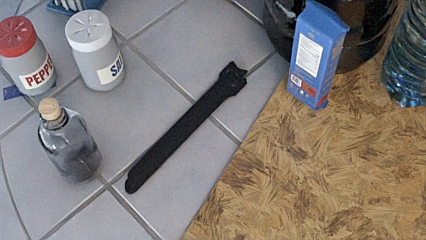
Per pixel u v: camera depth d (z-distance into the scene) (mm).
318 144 481
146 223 459
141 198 466
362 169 471
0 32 449
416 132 485
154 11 546
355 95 501
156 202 465
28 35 447
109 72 484
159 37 533
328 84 460
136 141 488
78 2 526
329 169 472
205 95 501
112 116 498
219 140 487
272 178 469
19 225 458
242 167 473
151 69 518
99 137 490
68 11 544
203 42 529
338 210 457
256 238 449
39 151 485
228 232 451
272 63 518
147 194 468
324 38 396
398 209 456
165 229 455
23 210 463
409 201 459
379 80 507
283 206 459
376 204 458
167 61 521
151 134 490
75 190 470
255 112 497
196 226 453
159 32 535
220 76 509
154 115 498
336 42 400
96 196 469
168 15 543
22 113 502
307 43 416
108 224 457
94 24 449
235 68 513
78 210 464
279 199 461
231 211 458
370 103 497
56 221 459
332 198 461
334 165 473
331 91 502
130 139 488
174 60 521
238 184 467
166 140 484
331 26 392
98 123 495
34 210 463
